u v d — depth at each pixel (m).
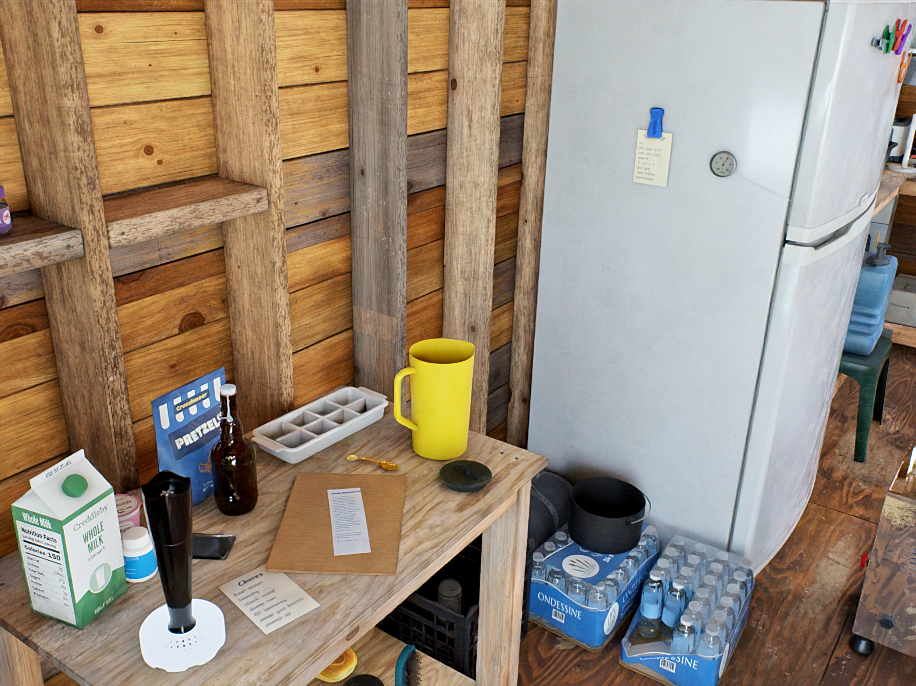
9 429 1.537
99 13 1.490
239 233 1.793
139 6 1.547
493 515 1.669
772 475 2.447
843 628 2.481
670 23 2.171
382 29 1.924
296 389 2.144
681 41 2.169
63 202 1.402
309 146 1.978
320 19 1.912
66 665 1.197
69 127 1.333
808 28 1.996
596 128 2.369
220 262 1.842
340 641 1.331
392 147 2.008
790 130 2.084
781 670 2.322
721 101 2.156
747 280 2.255
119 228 1.449
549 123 2.447
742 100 2.127
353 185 2.113
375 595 1.345
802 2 1.988
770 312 2.261
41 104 1.353
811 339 2.364
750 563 2.414
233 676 1.184
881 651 2.400
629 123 2.311
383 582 1.374
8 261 1.306
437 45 2.277
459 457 1.738
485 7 2.217
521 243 2.872
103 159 1.560
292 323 2.075
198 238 1.778
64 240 1.373
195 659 1.193
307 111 1.947
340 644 1.333
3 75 1.381
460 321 2.577
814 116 2.045
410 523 1.524
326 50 1.949
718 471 2.472
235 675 1.186
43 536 1.215
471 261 2.486
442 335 2.635
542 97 2.667
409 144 2.279
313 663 1.233
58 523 1.192
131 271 1.664
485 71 2.272
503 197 2.741
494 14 2.208
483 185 2.384
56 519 1.192
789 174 2.116
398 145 2.004
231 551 1.438
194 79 1.678
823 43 1.988
